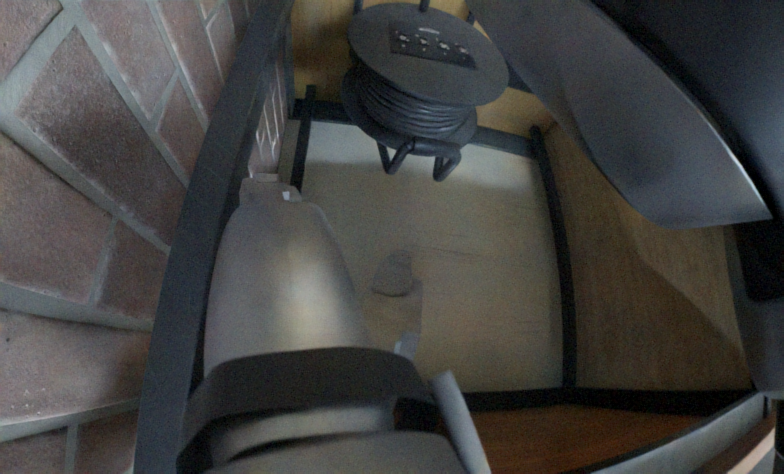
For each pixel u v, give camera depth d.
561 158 0.732
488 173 0.834
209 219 0.180
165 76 0.220
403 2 0.524
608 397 0.407
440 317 0.696
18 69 0.092
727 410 0.098
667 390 0.271
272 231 0.078
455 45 0.461
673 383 0.278
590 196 0.608
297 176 0.750
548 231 0.761
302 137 0.792
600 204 0.569
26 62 0.095
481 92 0.423
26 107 0.102
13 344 0.105
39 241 0.123
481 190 0.813
